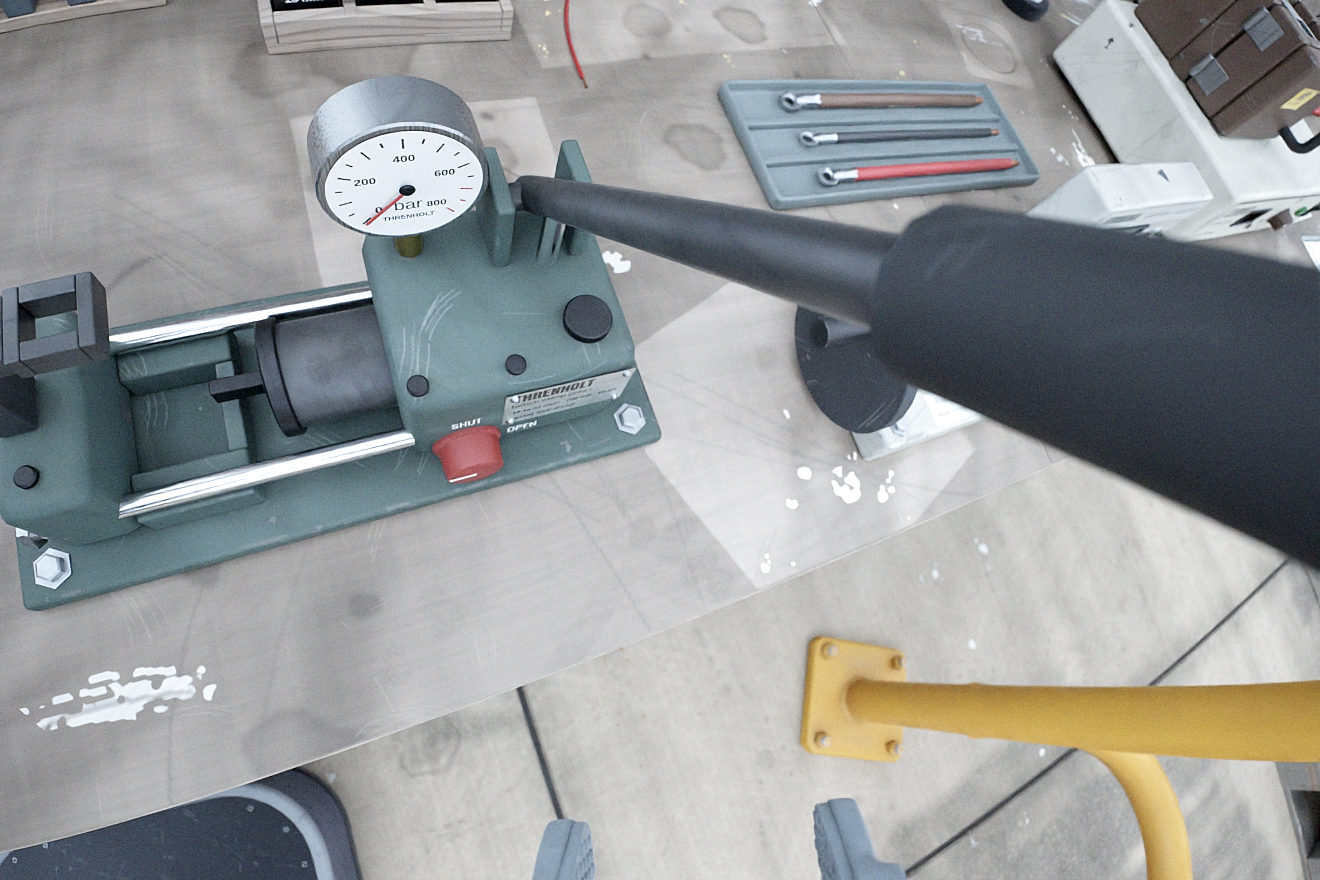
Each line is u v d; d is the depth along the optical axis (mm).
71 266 305
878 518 403
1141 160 610
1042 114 632
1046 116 633
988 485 440
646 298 405
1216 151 548
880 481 413
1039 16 697
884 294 85
